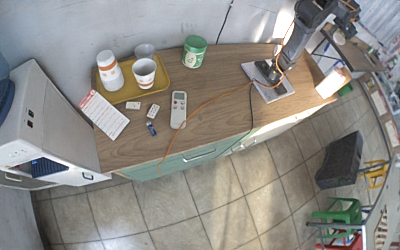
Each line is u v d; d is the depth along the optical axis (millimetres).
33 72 345
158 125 517
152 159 476
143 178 940
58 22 325
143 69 532
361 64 728
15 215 571
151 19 490
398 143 1627
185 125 515
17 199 663
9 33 224
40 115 381
